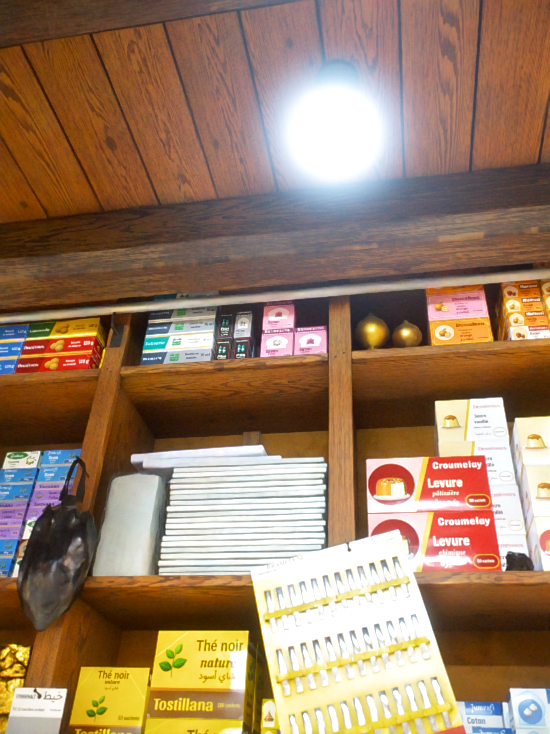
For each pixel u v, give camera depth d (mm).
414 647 1097
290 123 1383
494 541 1194
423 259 1400
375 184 1479
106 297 1546
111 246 1515
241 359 1522
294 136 1408
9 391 1645
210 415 1692
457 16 1191
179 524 1332
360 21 1208
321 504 1304
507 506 1322
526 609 1254
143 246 1495
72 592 1210
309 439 1722
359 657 1094
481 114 1345
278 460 1372
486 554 1184
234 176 1500
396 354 1455
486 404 1461
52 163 1494
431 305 1526
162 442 1796
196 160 1471
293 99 1339
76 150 1465
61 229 1581
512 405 1590
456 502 1249
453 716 1032
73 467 1372
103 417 1493
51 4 1007
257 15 1207
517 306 1484
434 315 1508
